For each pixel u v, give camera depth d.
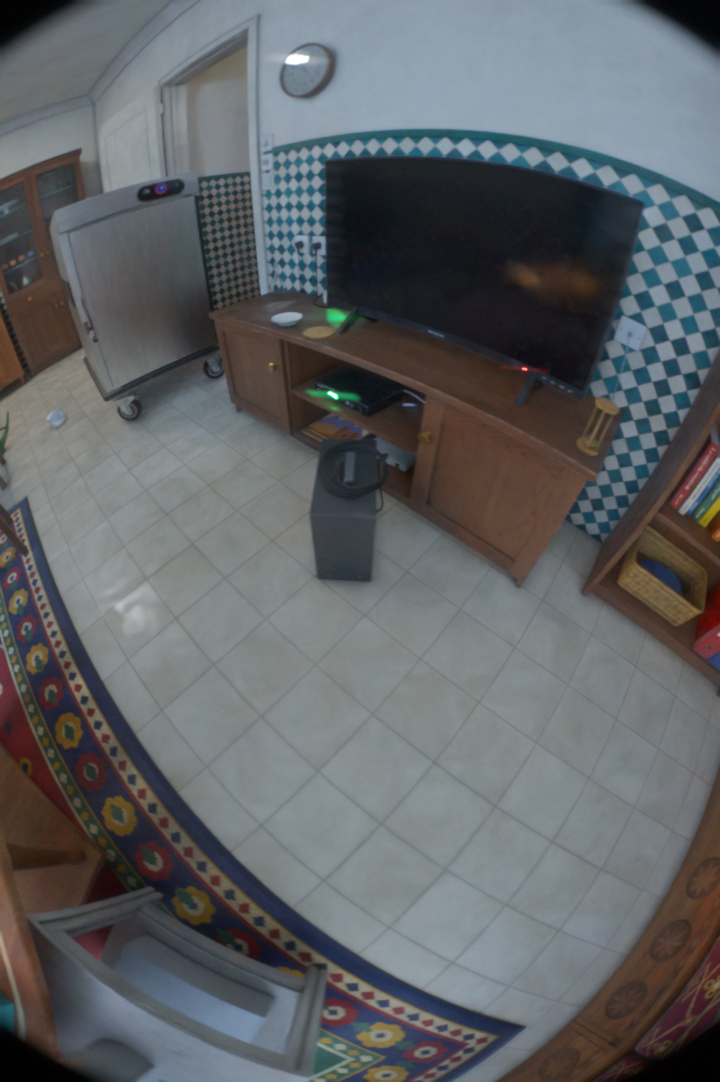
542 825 0.661
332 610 1.053
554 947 0.420
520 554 0.987
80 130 1.161
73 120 1.011
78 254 0.917
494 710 0.868
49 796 0.618
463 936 0.489
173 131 1.112
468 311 0.820
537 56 0.265
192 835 0.640
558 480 0.767
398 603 1.070
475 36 0.280
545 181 0.464
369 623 1.030
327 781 0.760
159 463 1.456
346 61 0.514
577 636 0.991
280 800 0.725
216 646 0.970
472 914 0.528
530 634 1.003
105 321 1.209
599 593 1.065
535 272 0.637
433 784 0.754
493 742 0.814
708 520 0.697
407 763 0.790
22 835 0.444
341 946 0.481
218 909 0.521
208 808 0.694
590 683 0.895
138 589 1.072
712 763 0.658
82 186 1.509
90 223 0.876
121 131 1.061
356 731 0.841
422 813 0.709
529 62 0.297
